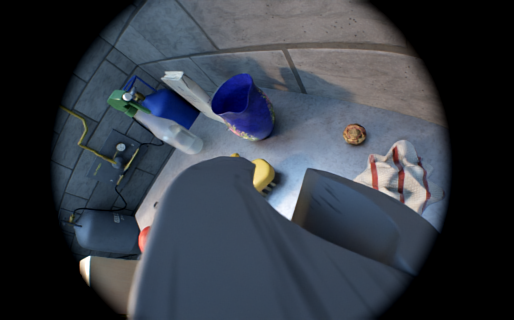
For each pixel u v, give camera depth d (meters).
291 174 0.322
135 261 0.245
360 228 0.056
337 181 0.072
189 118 1.235
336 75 0.277
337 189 0.070
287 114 0.383
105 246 1.135
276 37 0.276
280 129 0.377
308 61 0.286
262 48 0.325
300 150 0.332
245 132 0.338
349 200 0.064
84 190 1.205
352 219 0.061
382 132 0.263
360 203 0.058
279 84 0.409
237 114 0.298
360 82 0.259
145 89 1.253
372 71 0.226
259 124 0.328
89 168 1.183
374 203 0.052
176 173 0.527
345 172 0.273
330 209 0.073
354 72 0.249
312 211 0.085
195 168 0.059
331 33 0.212
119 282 0.210
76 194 1.169
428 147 0.218
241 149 0.417
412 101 0.223
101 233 1.103
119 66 1.078
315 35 0.230
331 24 0.200
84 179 1.182
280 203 0.312
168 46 0.554
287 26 0.243
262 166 0.302
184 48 0.506
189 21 0.359
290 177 0.321
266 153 0.372
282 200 0.312
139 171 1.460
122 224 1.255
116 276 0.211
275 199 0.320
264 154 0.374
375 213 0.050
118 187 1.384
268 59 0.345
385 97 0.252
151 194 0.561
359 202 0.059
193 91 0.372
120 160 1.263
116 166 1.250
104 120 1.146
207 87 0.744
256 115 0.313
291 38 0.260
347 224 0.063
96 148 1.174
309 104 0.362
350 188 0.064
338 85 0.296
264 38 0.294
